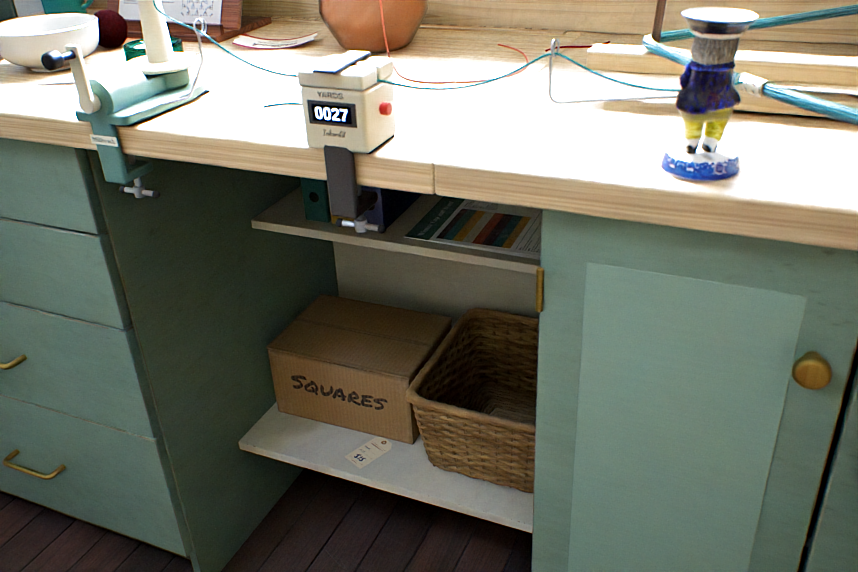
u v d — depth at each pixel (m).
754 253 0.709
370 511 1.570
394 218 1.326
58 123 0.952
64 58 0.846
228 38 1.292
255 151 0.851
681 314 0.764
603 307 0.795
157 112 0.931
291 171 0.844
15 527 1.573
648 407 0.830
